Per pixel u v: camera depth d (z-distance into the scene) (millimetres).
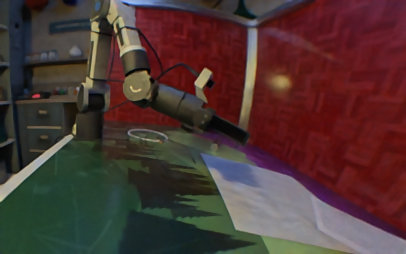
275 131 512
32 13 1578
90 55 437
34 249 168
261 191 253
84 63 1749
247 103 688
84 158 406
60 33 1642
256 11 579
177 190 271
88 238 183
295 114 377
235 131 214
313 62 239
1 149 1690
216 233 173
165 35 709
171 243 169
